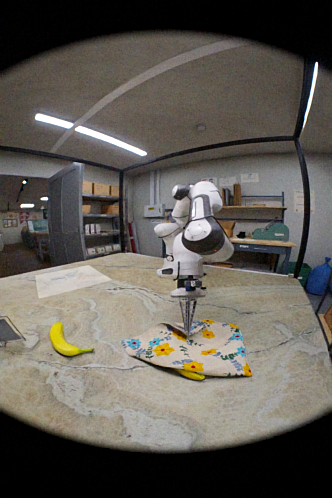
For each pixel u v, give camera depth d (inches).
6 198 129.47
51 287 23.39
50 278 27.73
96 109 14.81
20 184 93.55
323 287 46.27
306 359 6.49
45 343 9.52
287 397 3.27
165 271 14.77
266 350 9.25
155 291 24.84
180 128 46.16
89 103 25.34
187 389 6.01
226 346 9.92
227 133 47.26
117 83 18.21
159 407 4.24
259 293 21.85
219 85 18.97
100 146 58.68
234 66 10.56
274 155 59.05
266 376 6.06
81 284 26.28
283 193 60.95
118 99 25.72
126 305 19.80
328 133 27.02
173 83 19.60
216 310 18.14
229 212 82.56
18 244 220.60
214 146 29.92
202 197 15.86
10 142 33.73
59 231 64.11
